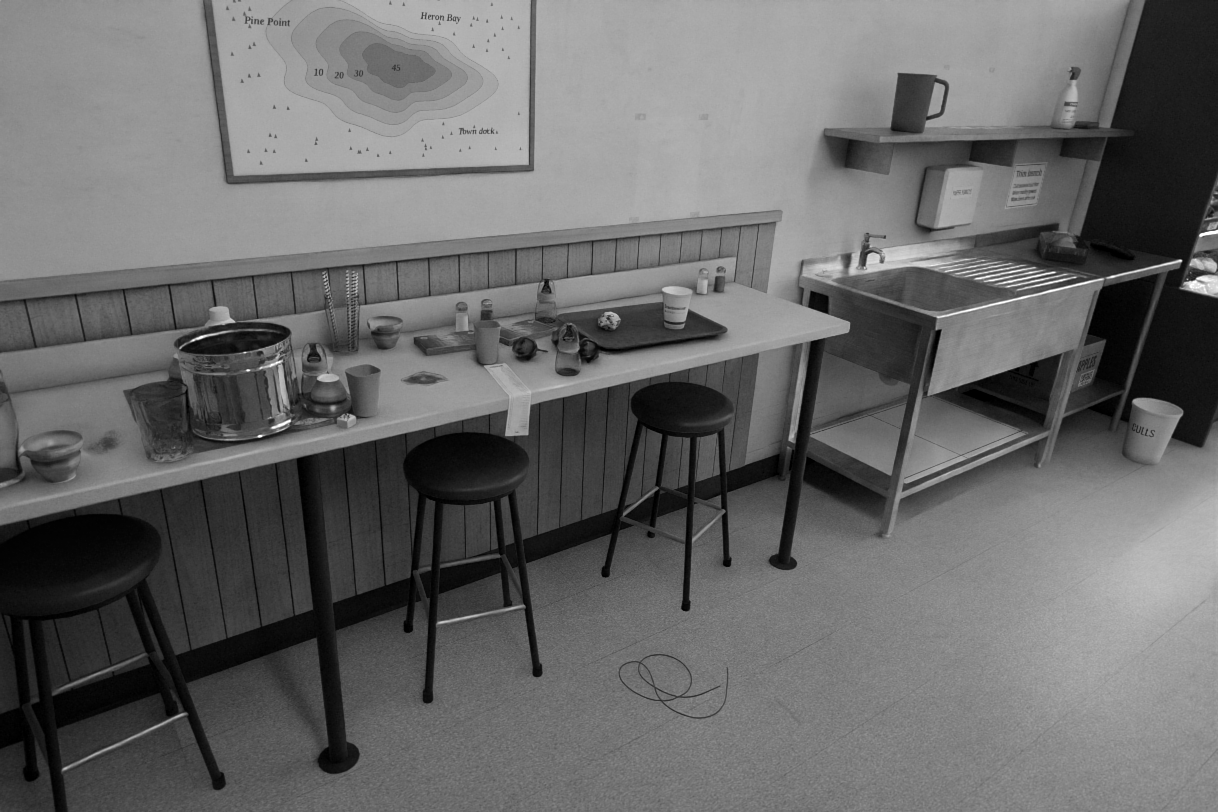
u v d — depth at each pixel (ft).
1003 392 13.196
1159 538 10.810
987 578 9.743
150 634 7.136
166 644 5.938
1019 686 8.062
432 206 7.335
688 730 7.306
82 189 5.752
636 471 10.076
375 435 5.719
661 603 8.963
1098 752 7.331
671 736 7.231
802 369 11.052
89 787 6.429
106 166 5.789
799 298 10.816
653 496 10.443
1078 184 14.224
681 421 8.232
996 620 9.009
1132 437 12.862
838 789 6.803
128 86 5.703
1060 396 12.045
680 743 7.164
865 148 10.115
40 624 5.342
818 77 9.622
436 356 6.989
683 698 7.664
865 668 8.180
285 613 7.856
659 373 7.161
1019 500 11.559
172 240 6.197
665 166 8.736
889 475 10.605
